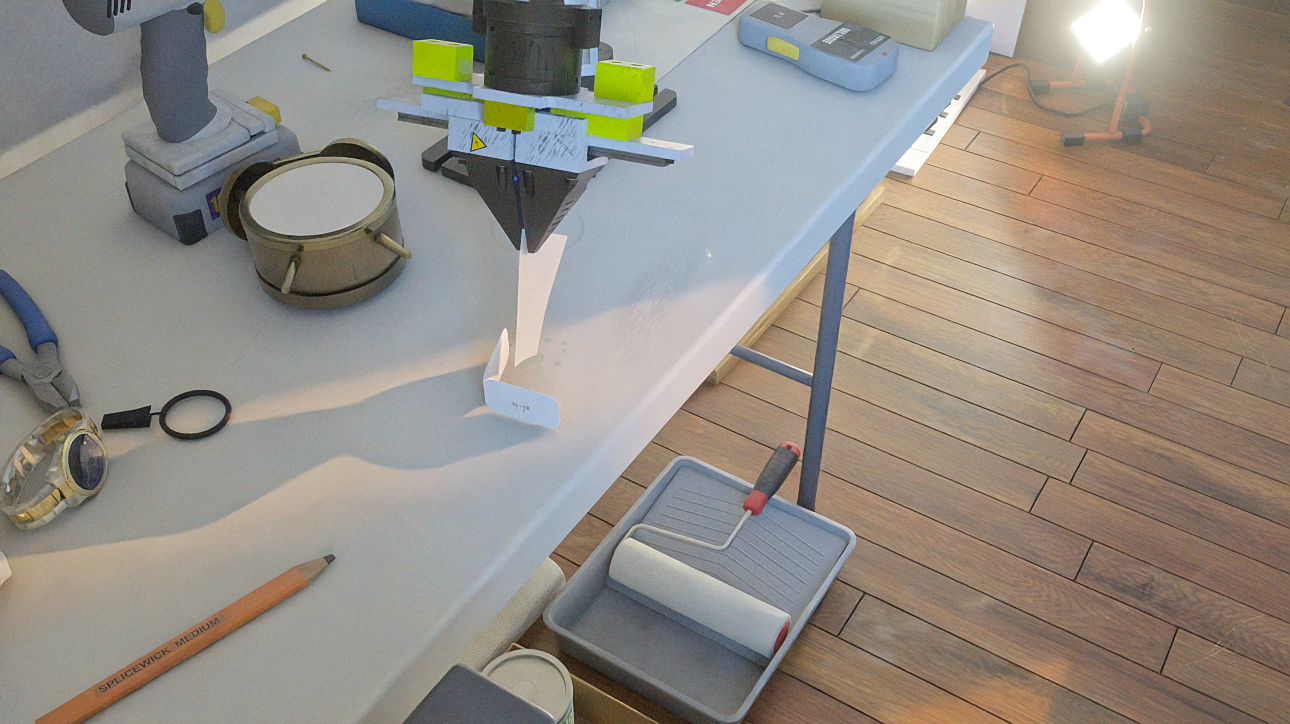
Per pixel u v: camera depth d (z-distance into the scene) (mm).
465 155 753
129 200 1020
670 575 1558
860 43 1153
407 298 926
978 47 1227
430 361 874
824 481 1788
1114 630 1597
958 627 1601
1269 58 2702
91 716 665
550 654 1570
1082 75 2651
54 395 829
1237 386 1935
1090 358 1984
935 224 2253
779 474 1675
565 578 1659
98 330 899
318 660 690
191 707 669
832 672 1550
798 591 1592
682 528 1669
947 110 2508
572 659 1565
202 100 949
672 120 1112
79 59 1110
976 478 1792
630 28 1238
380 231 894
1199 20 2833
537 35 706
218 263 957
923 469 1805
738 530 1629
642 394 849
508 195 758
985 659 1565
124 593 725
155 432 822
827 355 1509
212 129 962
